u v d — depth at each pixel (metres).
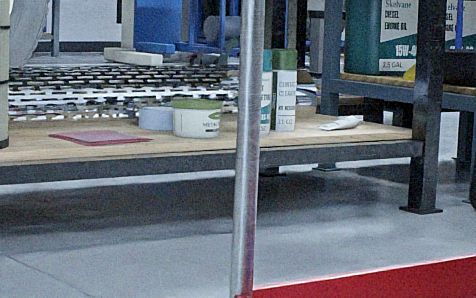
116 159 2.284
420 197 2.751
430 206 2.767
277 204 2.835
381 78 3.241
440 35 2.703
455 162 3.687
